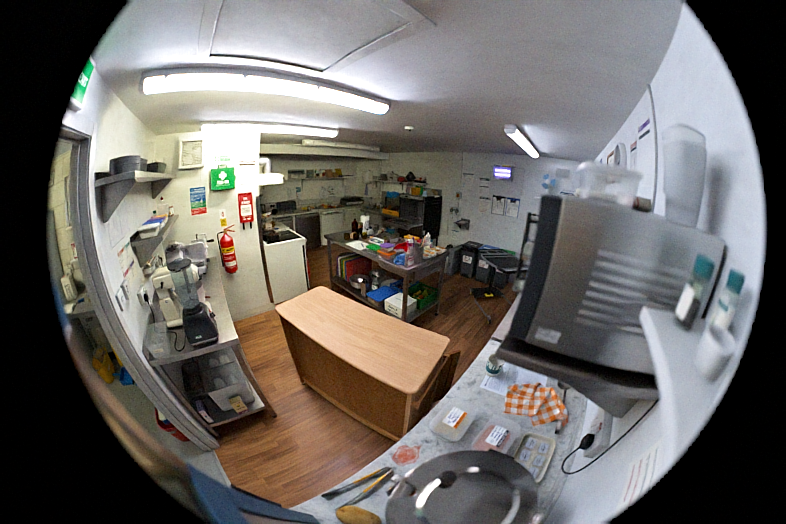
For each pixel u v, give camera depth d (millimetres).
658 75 252
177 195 1400
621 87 488
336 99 1072
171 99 604
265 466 607
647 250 207
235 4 237
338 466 794
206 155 1575
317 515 170
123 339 277
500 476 216
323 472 717
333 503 234
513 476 209
